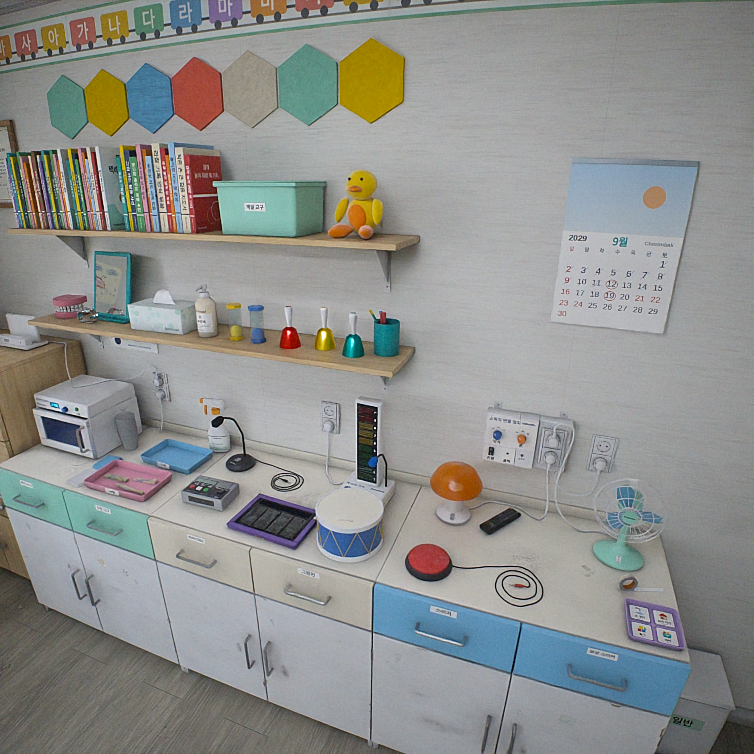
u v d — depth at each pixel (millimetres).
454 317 1516
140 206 1512
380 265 1540
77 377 2059
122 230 1592
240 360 1861
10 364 1836
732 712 1643
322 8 1332
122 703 1727
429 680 1369
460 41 1248
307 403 1822
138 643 1870
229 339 1647
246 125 1530
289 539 1459
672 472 1444
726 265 1215
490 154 1321
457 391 1598
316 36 1365
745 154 1120
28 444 1950
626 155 1210
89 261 1959
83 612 1943
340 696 1537
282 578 1429
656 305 1297
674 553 1528
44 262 2053
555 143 1257
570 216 1297
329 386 1762
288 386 1825
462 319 1509
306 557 1410
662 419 1402
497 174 1332
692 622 1588
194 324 1741
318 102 1421
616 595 1276
